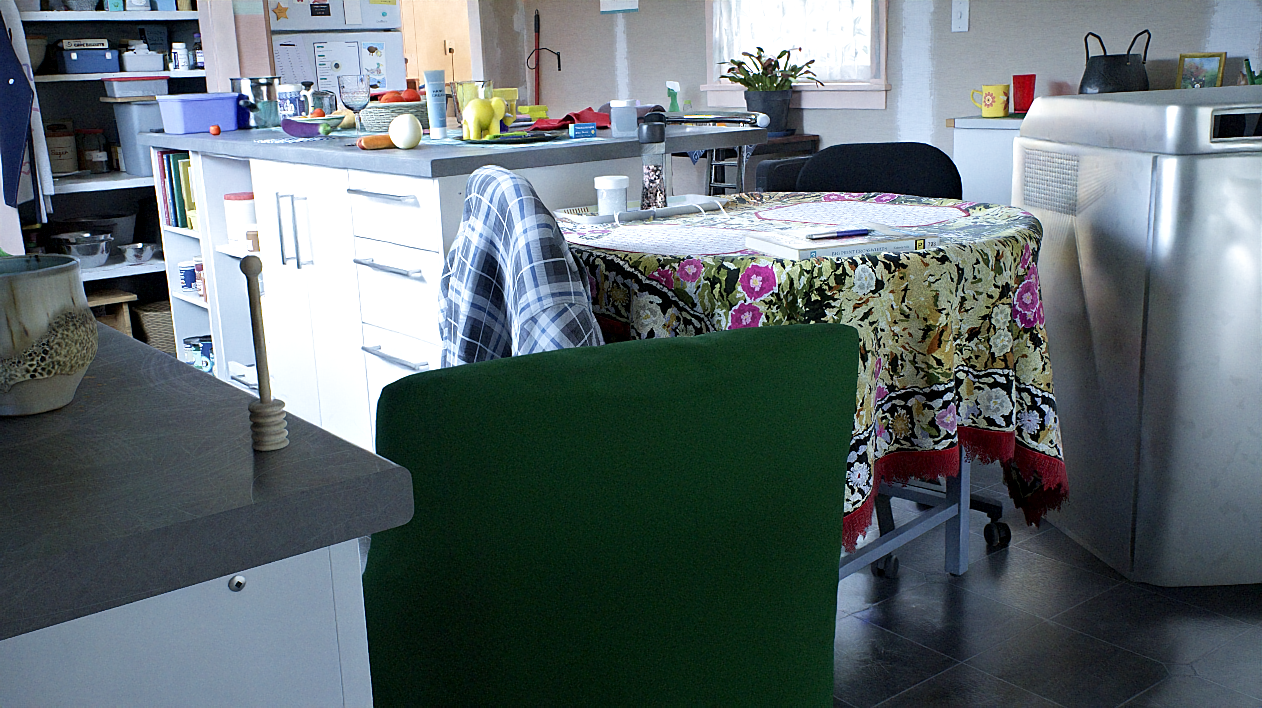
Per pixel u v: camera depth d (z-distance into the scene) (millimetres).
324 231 3098
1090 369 2659
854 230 2199
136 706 617
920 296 2068
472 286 2070
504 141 2893
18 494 659
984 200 4099
